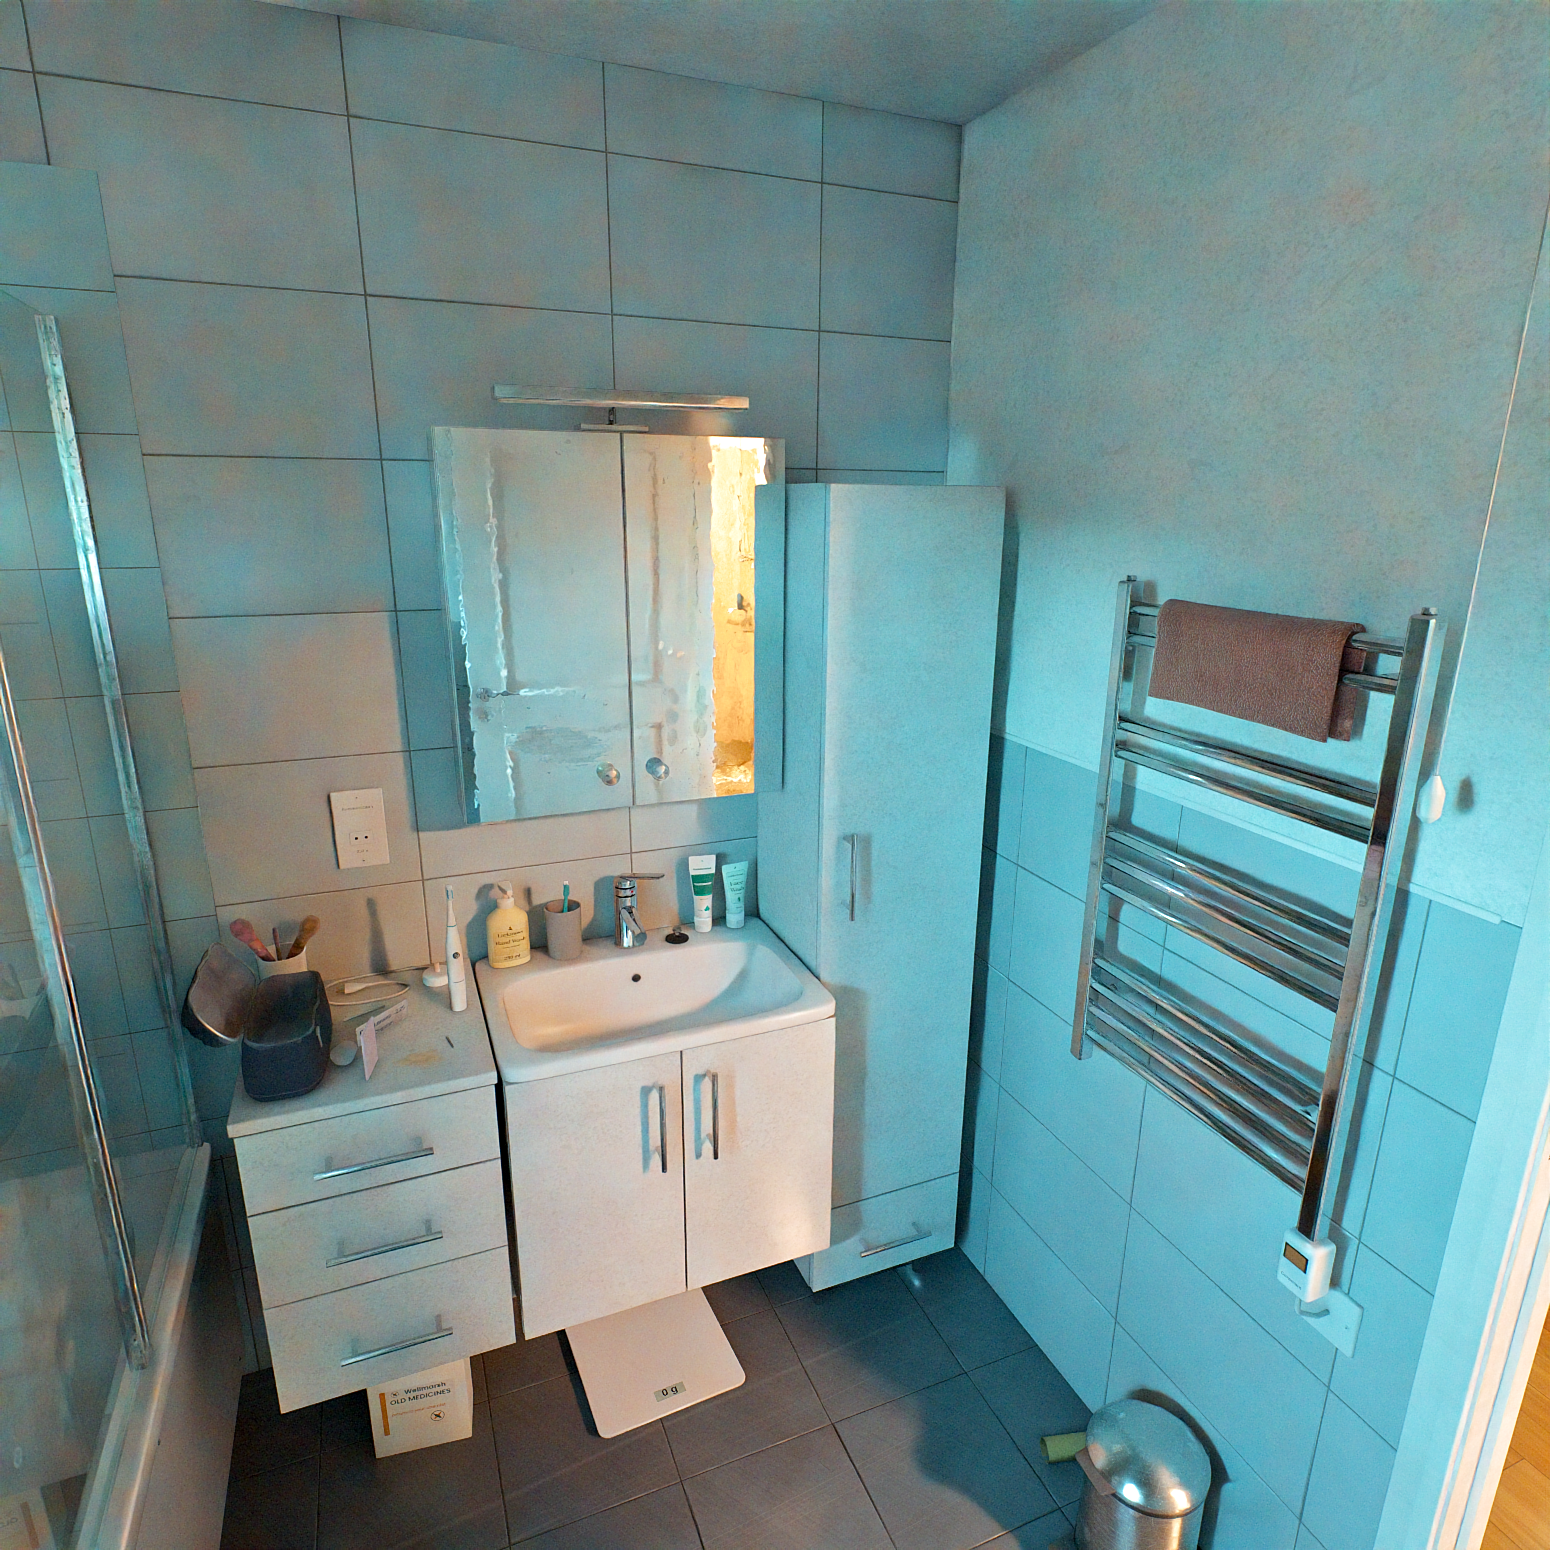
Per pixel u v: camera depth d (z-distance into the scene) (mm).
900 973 1931
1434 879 1170
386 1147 1507
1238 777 1426
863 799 1793
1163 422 1491
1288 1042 1390
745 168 1745
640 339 1751
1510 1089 1096
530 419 1715
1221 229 1359
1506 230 1028
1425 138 1094
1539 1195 1107
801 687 1800
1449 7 1057
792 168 1776
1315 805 1311
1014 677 1905
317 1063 1481
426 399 1644
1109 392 1591
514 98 1581
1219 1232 1548
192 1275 1543
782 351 1856
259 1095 1444
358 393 1603
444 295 1615
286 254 1517
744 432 1868
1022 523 1835
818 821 1791
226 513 1575
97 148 1398
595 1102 1627
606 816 1960
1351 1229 1324
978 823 1910
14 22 1331
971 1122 2220
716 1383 1936
